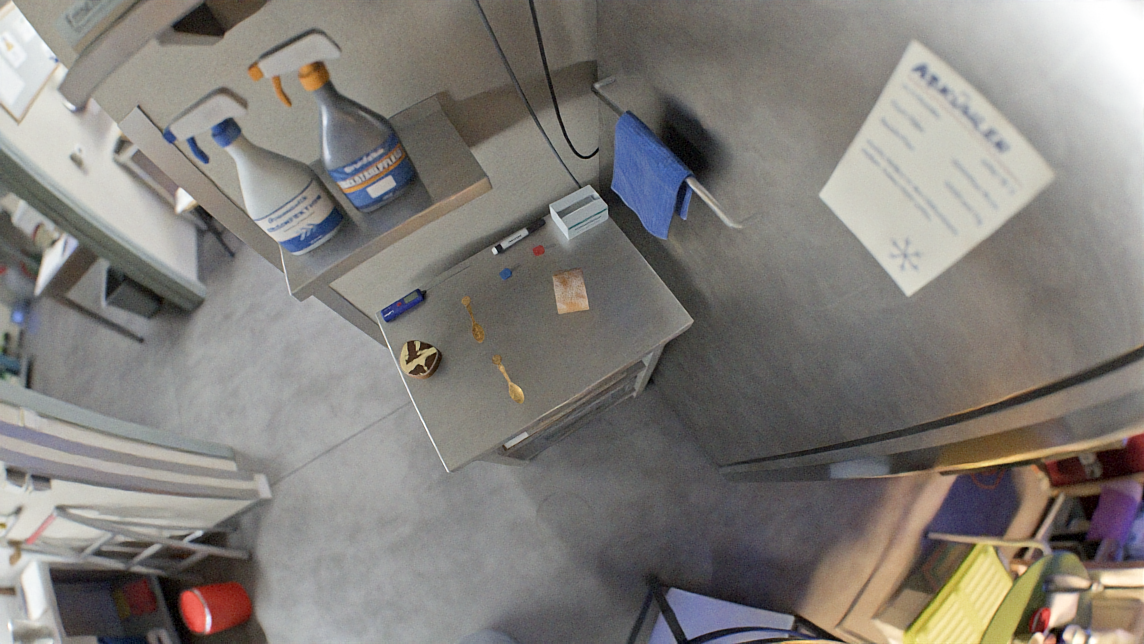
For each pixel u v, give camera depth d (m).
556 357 0.826
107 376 1.740
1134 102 0.088
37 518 0.509
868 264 0.396
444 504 1.496
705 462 1.527
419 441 1.597
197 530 1.185
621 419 1.609
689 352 1.048
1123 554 0.621
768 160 0.456
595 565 1.392
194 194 0.452
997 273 0.251
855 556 1.322
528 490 1.513
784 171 0.442
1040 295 0.217
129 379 1.730
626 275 0.891
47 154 0.813
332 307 0.855
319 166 0.569
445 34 0.520
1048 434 0.239
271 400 1.675
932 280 0.324
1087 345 0.183
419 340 0.851
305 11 0.373
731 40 0.389
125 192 1.395
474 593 1.355
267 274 1.957
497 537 1.443
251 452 1.574
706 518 1.441
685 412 1.374
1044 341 0.224
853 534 1.360
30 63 0.623
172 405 1.665
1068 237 0.176
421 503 1.497
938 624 0.912
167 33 0.195
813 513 1.413
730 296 0.717
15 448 0.403
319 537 1.430
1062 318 0.201
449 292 0.892
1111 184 0.128
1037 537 1.124
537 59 0.649
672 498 1.480
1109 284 0.152
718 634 0.866
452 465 0.748
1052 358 0.220
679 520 1.445
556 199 1.027
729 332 0.792
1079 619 0.506
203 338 1.820
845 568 1.308
